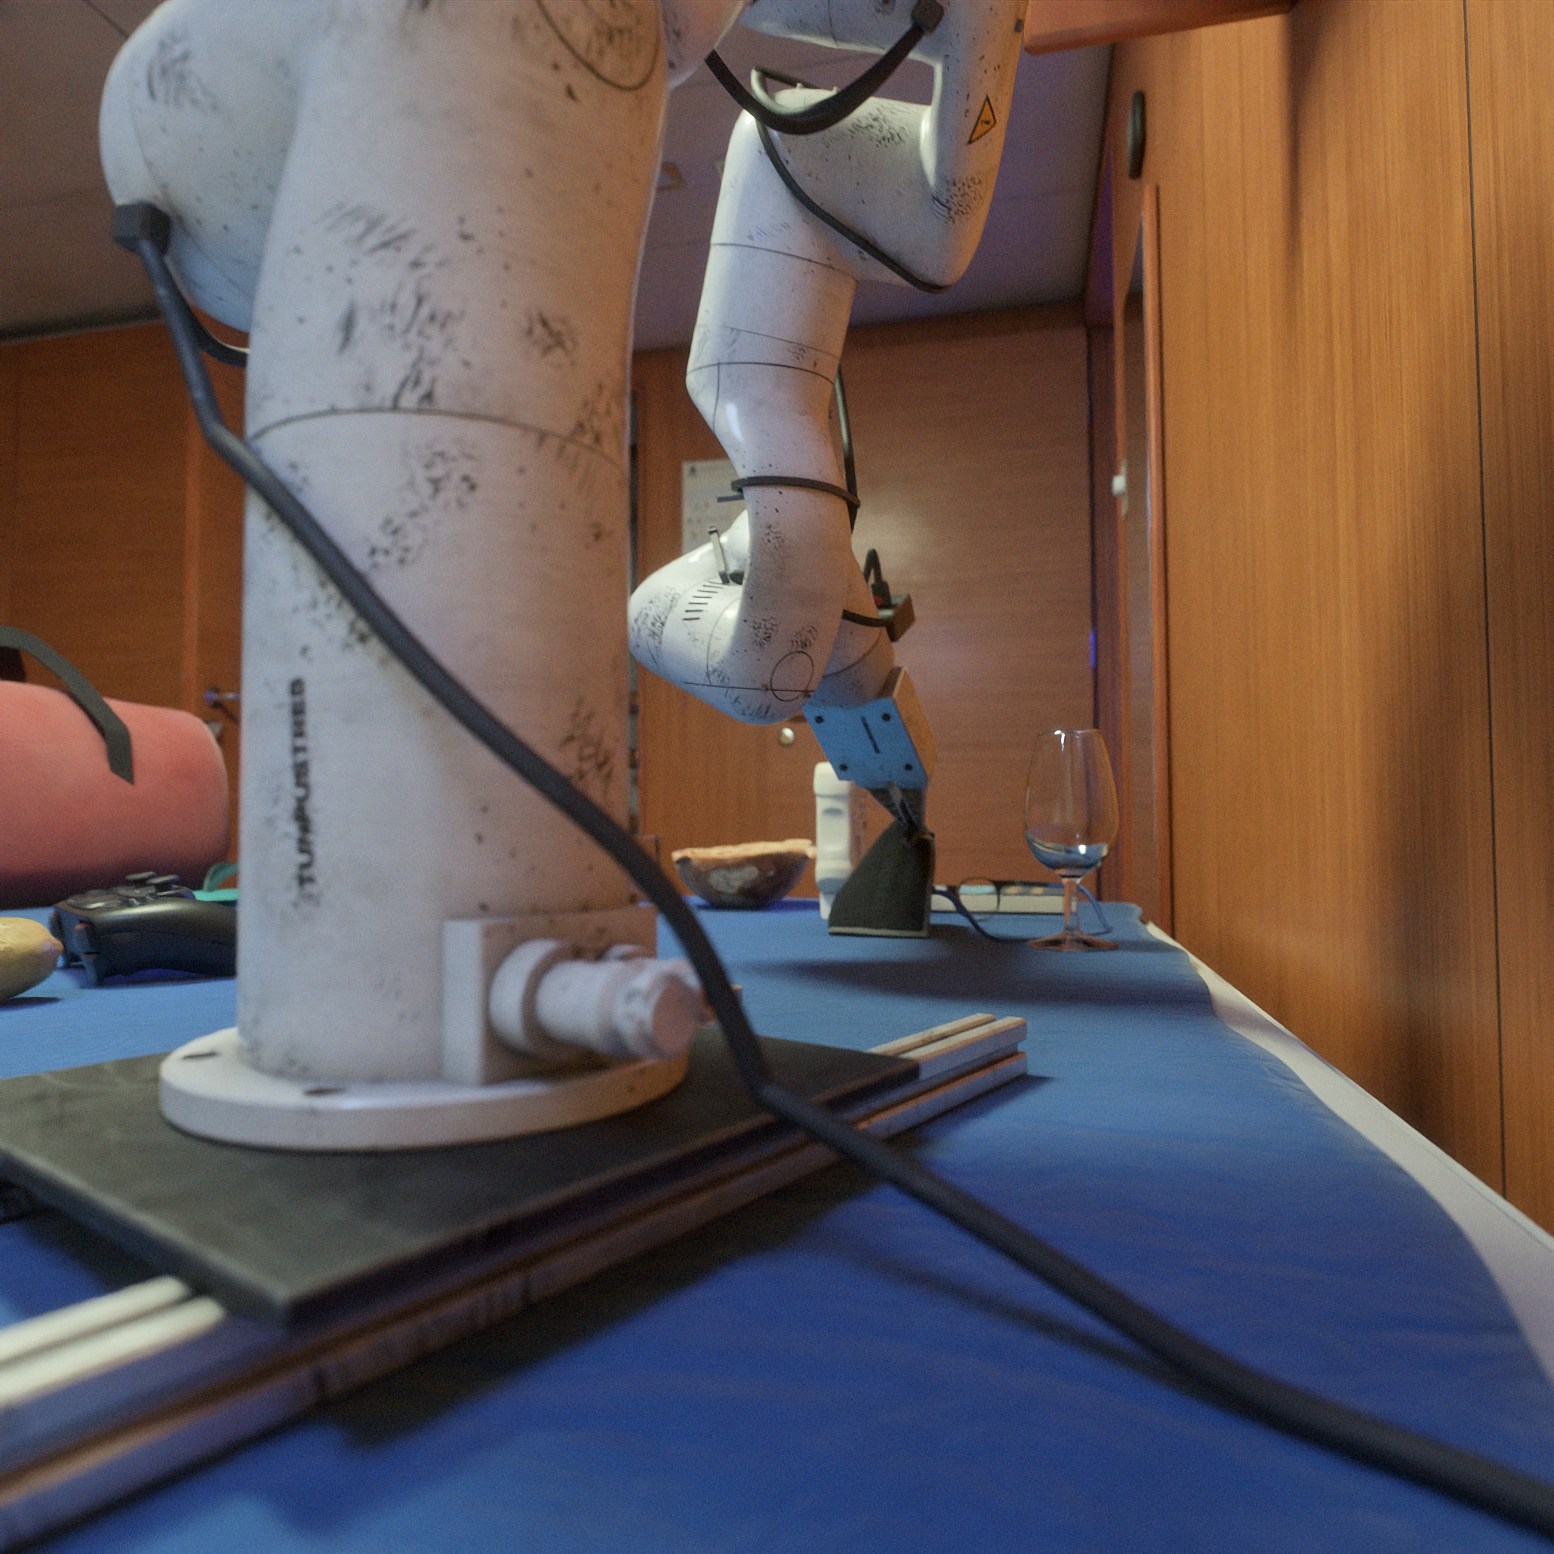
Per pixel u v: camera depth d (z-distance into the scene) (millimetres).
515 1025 215
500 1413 162
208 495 2437
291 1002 227
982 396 2682
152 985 595
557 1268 201
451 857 227
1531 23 367
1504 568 394
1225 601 927
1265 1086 357
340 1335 169
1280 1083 361
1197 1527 134
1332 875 619
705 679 599
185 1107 220
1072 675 2604
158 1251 166
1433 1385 168
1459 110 427
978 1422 159
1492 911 408
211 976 629
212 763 1348
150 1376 143
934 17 440
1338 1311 193
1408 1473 141
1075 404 2628
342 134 228
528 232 239
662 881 202
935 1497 141
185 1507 140
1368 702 551
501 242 235
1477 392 415
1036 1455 150
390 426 228
